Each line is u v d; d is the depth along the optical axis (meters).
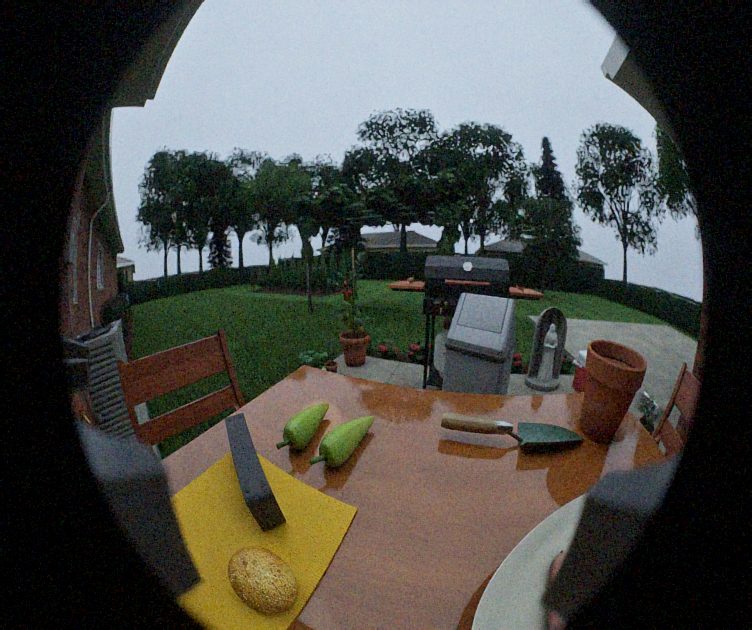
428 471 0.256
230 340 3.132
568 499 0.132
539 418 0.313
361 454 0.292
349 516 0.185
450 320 1.847
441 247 3.872
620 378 0.154
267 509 0.141
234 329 3.930
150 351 2.059
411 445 0.310
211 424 1.228
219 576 0.053
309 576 0.103
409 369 2.280
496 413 0.361
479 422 0.296
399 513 0.194
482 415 0.363
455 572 0.110
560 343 1.606
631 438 0.129
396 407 0.414
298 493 0.205
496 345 0.917
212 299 7.680
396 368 2.309
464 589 0.088
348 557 0.136
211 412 0.445
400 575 0.116
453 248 3.831
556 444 0.221
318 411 0.348
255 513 0.130
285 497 0.194
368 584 0.106
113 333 0.462
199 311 5.438
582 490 0.129
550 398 0.361
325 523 0.171
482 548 0.129
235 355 2.604
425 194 3.746
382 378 2.099
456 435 0.323
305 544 0.139
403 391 0.471
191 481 0.150
